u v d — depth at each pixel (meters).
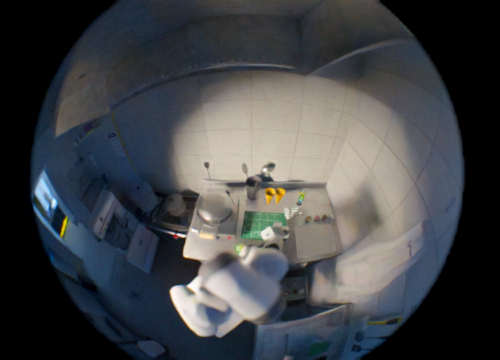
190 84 0.635
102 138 0.833
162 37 0.336
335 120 0.728
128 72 0.442
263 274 0.245
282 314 0.762
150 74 0.510
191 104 0.728
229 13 0.272
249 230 0.874
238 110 0.759
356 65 0.413
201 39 0.408
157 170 1.135
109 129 0.779
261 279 0.222
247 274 0.219
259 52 0.478
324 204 0.996
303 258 0.699
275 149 0.933
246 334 0.645
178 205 1.013
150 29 0.188
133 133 0.847
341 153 0.881
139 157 1.030
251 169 1.068
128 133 0.841
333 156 0.926
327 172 1.041
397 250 0.202
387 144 0.387
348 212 0.747
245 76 0.611
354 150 0.707
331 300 0.545
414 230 0.141
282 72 0.577
